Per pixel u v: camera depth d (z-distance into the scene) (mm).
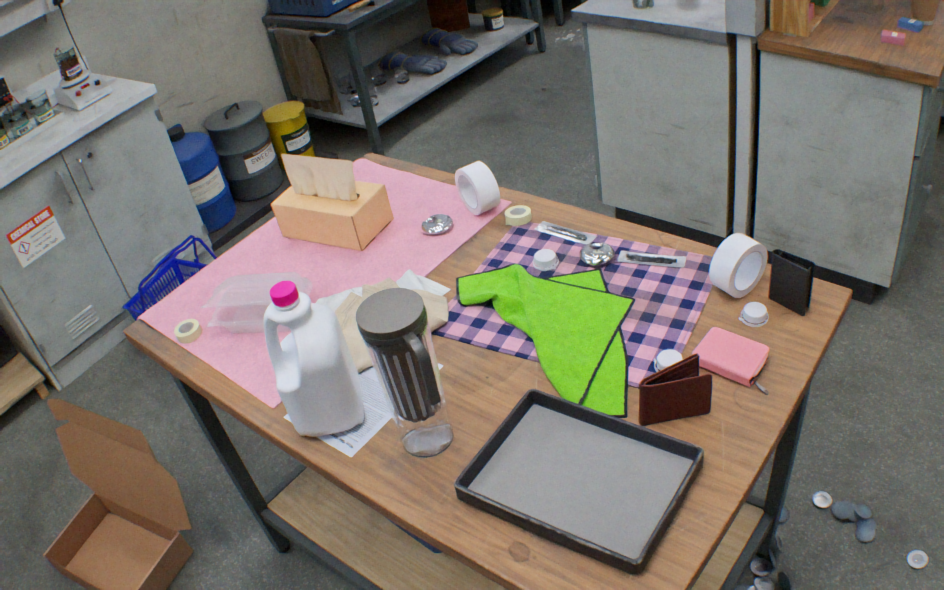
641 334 1324
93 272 2778
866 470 1965
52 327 2690
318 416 1210
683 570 960
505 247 1586
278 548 2069
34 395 2808
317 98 3631
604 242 1546
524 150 3663
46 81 2901
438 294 1501
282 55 3640
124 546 2164
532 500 1087
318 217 1654
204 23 3454
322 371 1157
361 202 1638
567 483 1100
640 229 1567
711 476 1071
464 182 1704
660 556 984
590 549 985
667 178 2751
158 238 2978
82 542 2181
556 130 3774
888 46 2034
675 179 2730
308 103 3818
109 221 2774
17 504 2351
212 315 1565
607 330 1339
